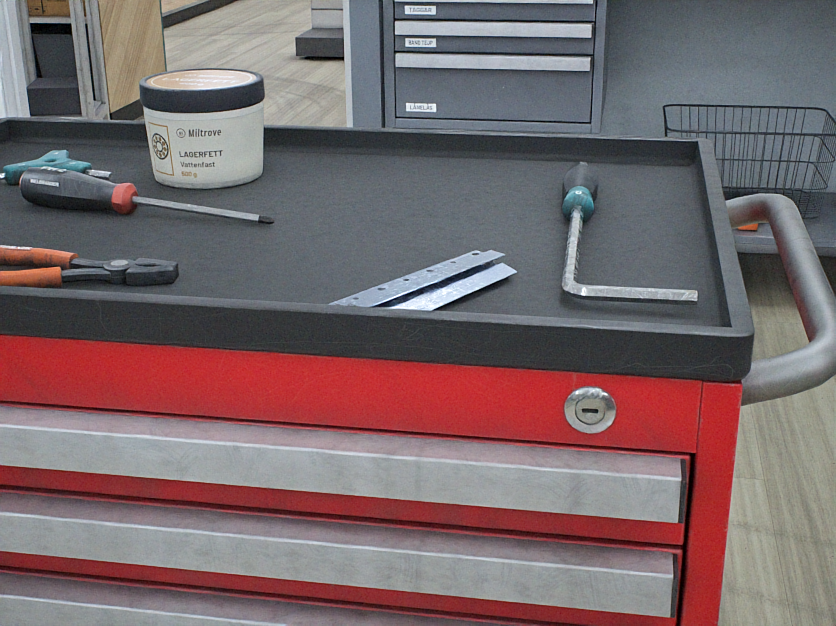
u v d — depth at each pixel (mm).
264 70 5987
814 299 754
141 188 993
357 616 737
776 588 1775
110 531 726
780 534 1914
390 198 957
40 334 706
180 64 6183
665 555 685
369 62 2696
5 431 713
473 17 2631
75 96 4293
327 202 948
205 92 952
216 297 749
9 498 754
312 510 723
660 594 670
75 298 692
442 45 2666
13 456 717
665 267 793
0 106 3480
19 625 766
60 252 797
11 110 3508
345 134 1096
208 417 715
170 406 713
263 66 6097
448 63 2653
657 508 650
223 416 709
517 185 989
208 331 683
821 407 2343
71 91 4285
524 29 2595
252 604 750
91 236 871
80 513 736
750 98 3092
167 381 707
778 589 1773
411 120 2741
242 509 735
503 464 660
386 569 698
